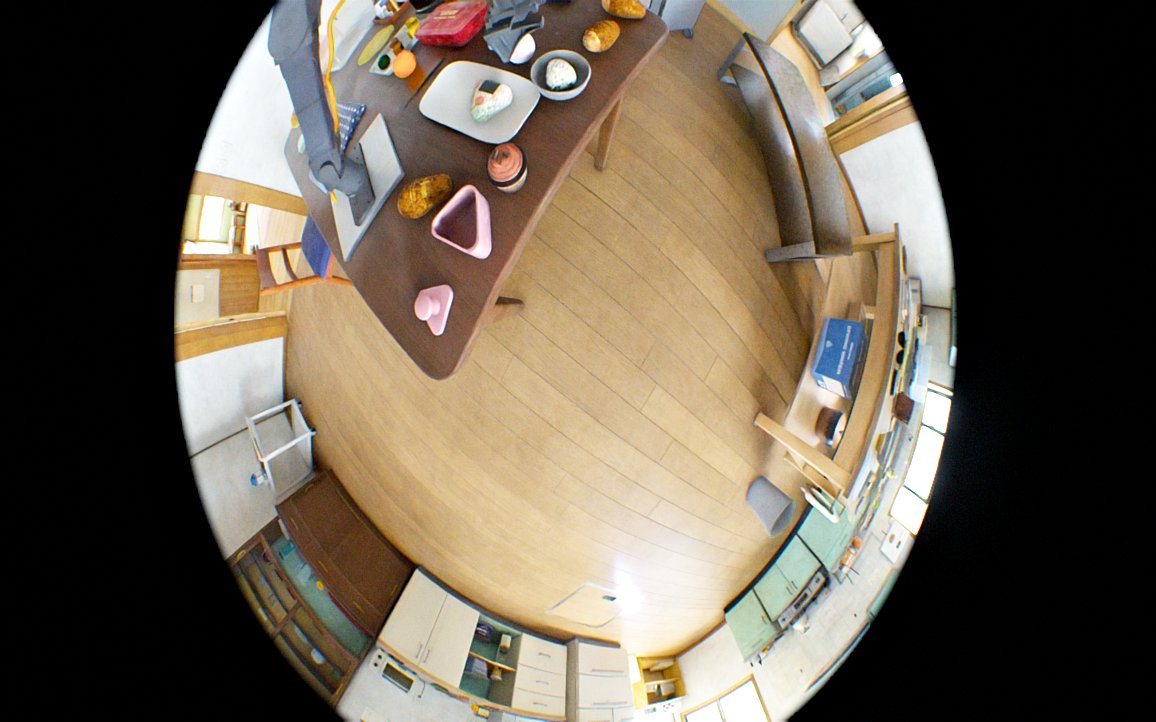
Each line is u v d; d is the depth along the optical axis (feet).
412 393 3.810
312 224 2.039
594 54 1.007
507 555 4.067
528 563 4.069
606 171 3.406
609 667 3.359
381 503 4.156
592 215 3.474
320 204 1.128
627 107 3.280
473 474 3.895
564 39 0.999
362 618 1.676
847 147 2.090
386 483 4.065
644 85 3.215
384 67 0.960
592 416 3.719
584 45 0.927
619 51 0.997
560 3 0.955
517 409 3.750
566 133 1.066
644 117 3.286
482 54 1.019
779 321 3.476
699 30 2.913
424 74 1.032
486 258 1.132
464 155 1.089
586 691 2.424
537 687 2.439
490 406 3.763
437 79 0.990
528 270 3.570
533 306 3.611
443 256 1.137
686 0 1.883
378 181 1.064
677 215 3.421
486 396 3.751
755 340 3.529
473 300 1.150
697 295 3.513
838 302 2.624
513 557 4.066
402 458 3.957
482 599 4.321
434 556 4.219
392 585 3.199
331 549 2.441
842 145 2.266
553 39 1.000
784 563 3.321
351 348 3.809
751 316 3.498
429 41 0.938
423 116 1.066
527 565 4.078
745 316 3.503
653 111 3.265
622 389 3.670
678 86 3.173
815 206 1.892
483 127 1.041
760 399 3.615
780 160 2.692
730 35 2.822
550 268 3.558
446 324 1.165
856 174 2.265
